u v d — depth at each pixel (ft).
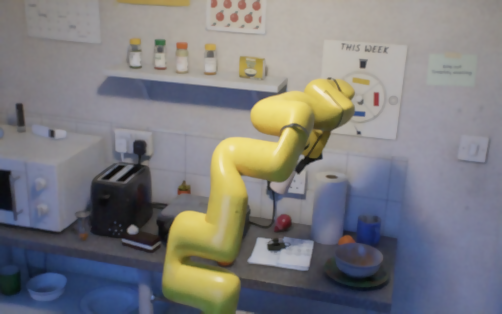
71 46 7.485
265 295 7.858
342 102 5.096
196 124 7.365
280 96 4.637
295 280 6.136
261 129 4.535
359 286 5.951
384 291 6.007
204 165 7.480
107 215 6.774
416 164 6.803
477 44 6.253
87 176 7.286
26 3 7.436
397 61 6.495
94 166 7.423
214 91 7.171
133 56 6.950
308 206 7.281
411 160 6.804
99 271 8.449
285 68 6.858
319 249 6.780
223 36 6.934
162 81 7.308
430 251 7.078
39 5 7.408
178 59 6.799
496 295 6.982
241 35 6.875
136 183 6.856
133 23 7.176
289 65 6.836
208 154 7.419
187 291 4.258
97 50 7.409
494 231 6.807
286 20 6.689
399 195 6.940
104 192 6.713
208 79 6.619
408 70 6.511
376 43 6.494
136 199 6.875
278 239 6.812
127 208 6.755
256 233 7.094
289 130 4.269
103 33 7.318
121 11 7.169
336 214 6.783
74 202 7.067
